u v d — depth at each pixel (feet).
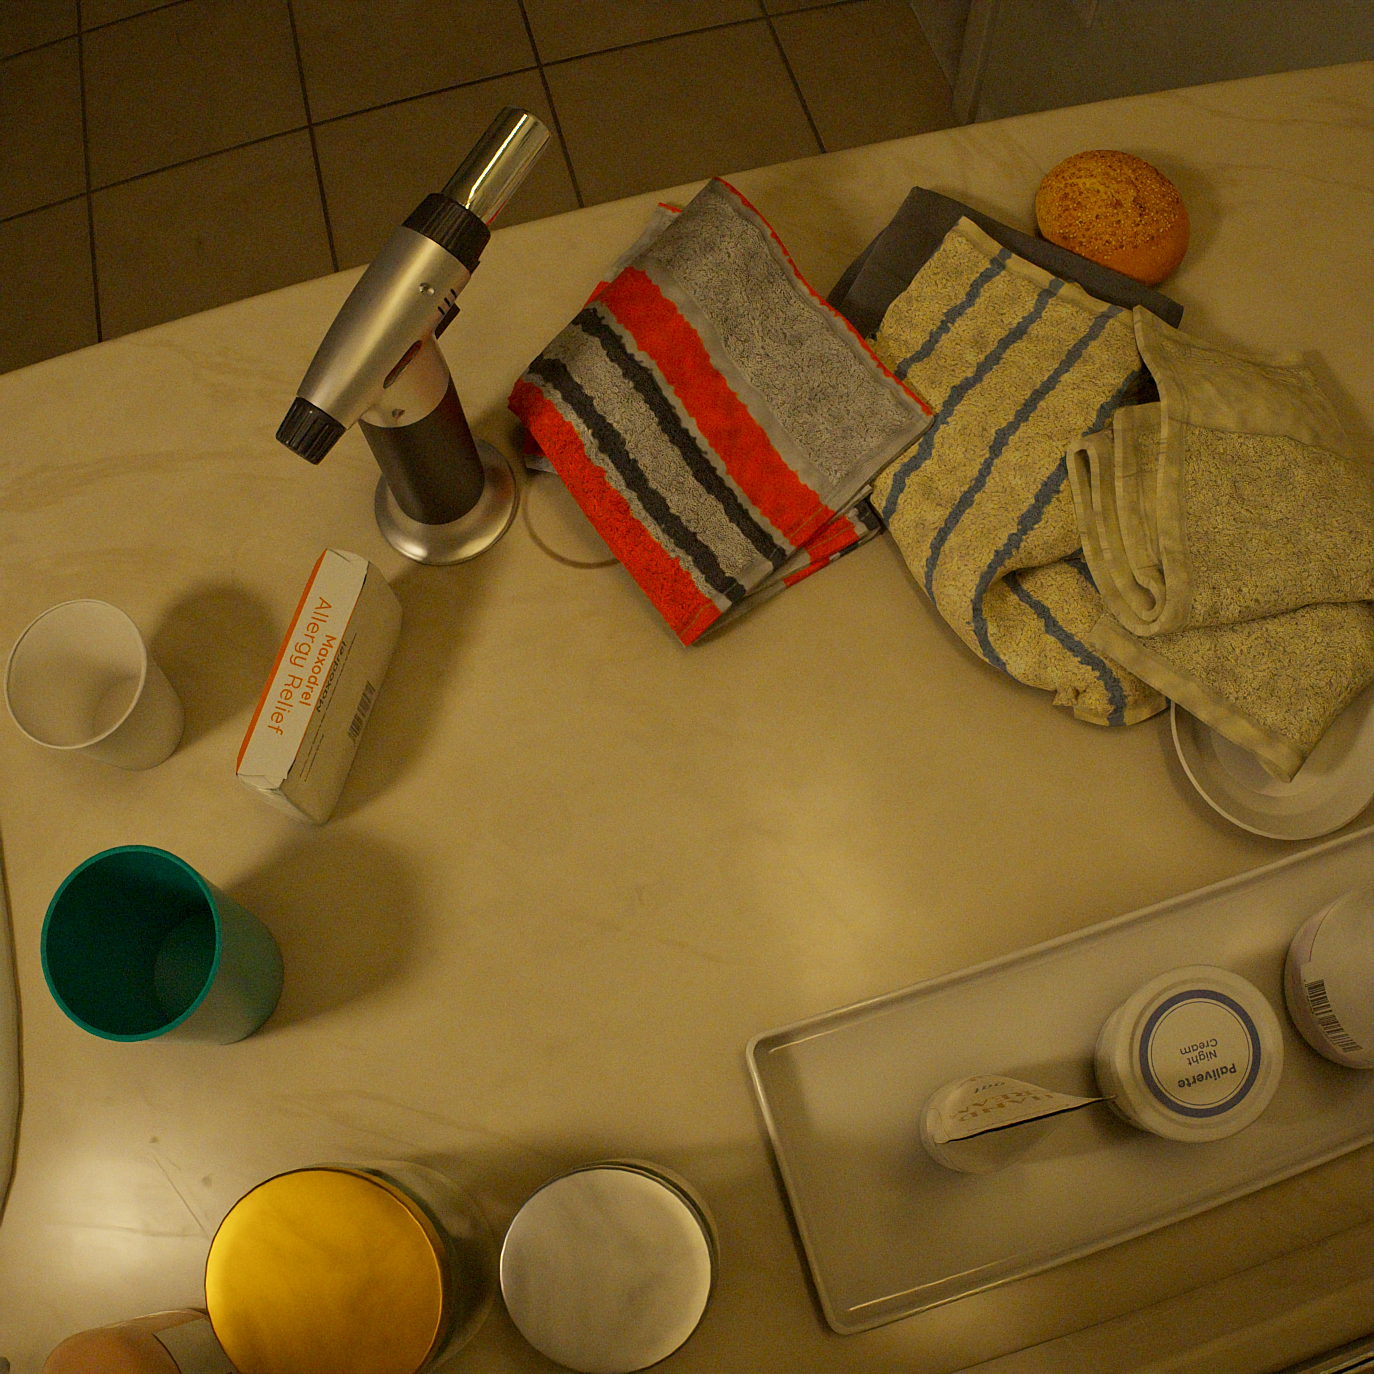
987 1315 1.710
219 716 1.987
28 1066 1.832
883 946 1.867
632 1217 1.452
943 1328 1.706
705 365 1.993
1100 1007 1.819
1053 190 2.139
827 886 1.894
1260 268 2.189
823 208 2.234
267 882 1.910
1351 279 2.182
